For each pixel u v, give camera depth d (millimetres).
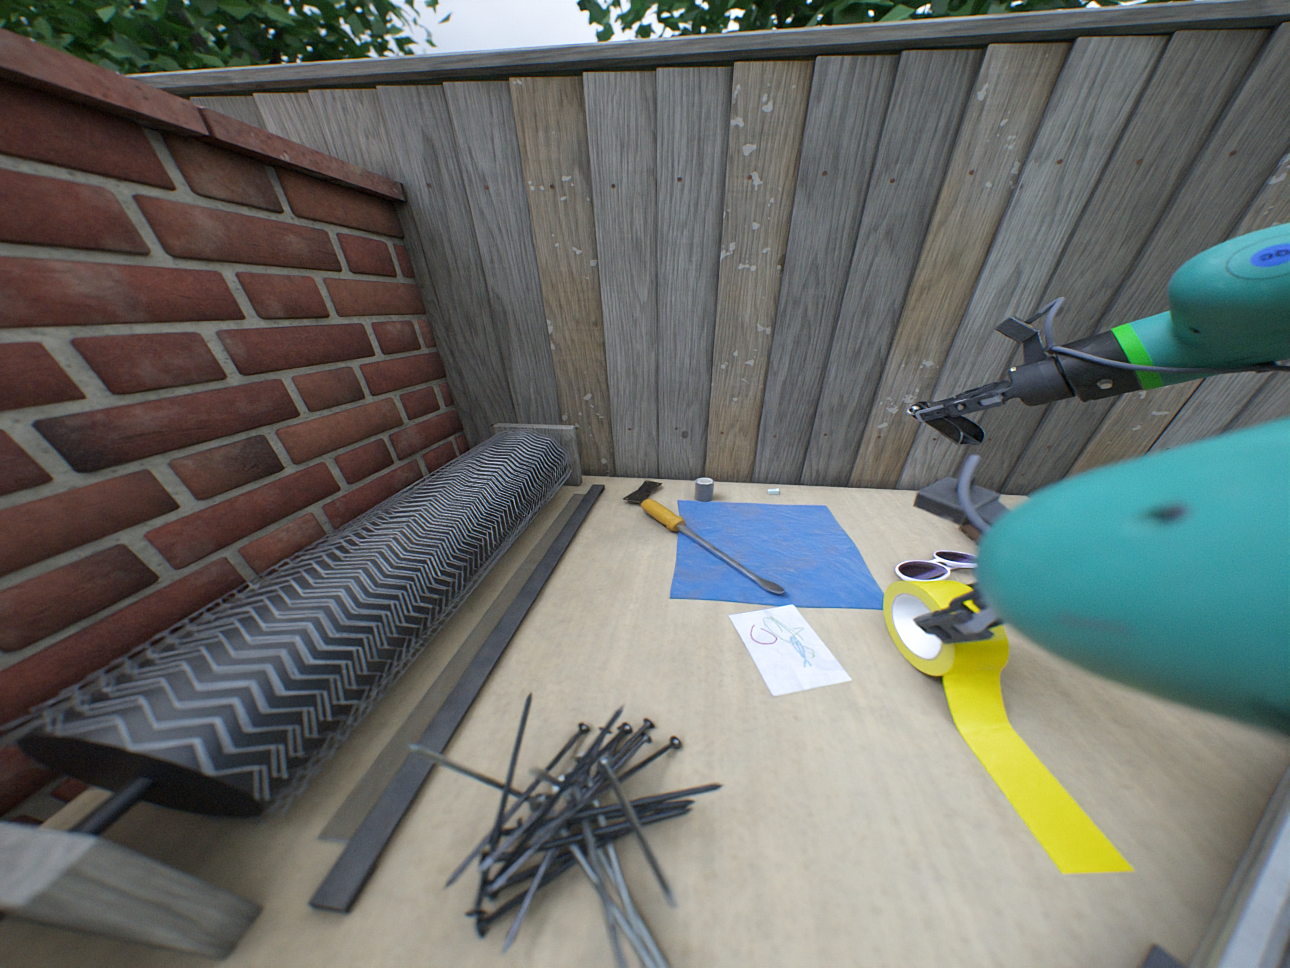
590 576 573
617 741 350
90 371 355
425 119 598
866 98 534
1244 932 231
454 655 444
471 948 242
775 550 633
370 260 628
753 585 554
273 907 259
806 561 606
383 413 674
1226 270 323
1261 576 89
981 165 557
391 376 686
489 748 351
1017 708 386
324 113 604
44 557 336
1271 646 88
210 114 403
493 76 567
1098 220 575
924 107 532
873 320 682
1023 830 297
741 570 572
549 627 483
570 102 571
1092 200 563
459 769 270
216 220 432
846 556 618
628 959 238
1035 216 580
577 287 706
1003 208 583
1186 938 246
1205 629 97
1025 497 808
